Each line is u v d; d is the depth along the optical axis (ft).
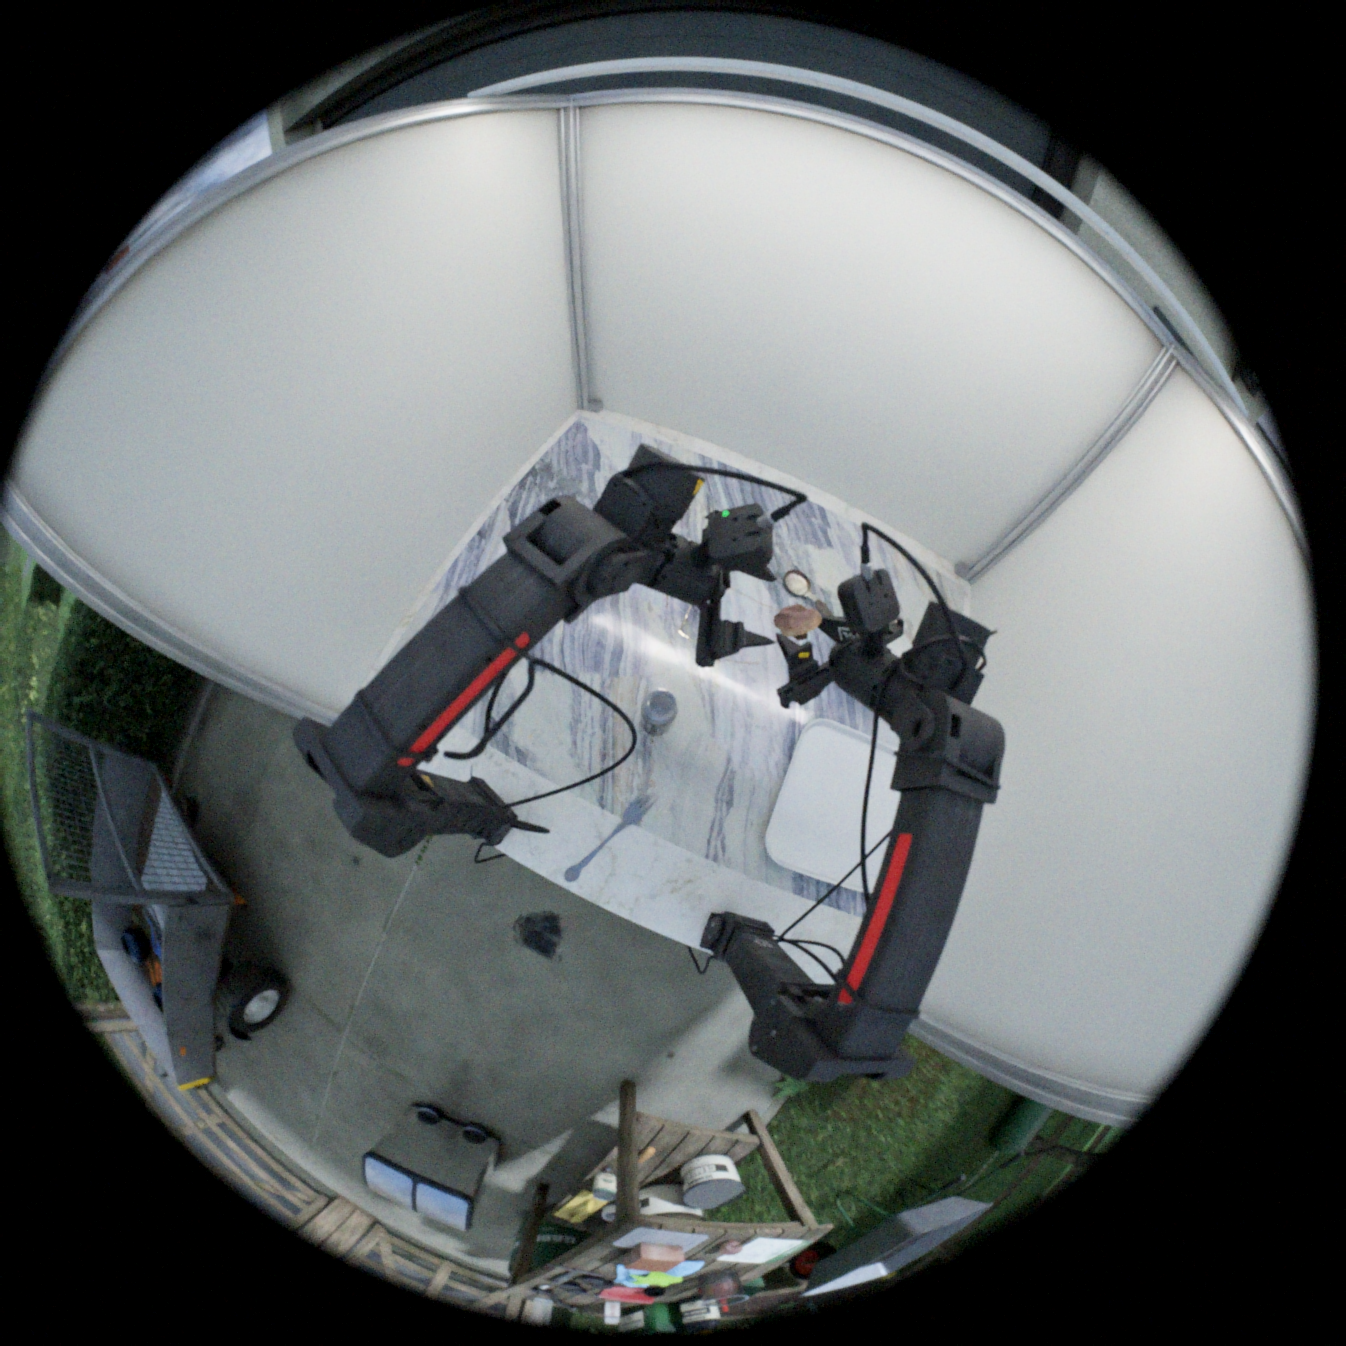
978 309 1.141
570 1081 3.115
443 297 1.368
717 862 2.001
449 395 1.850
